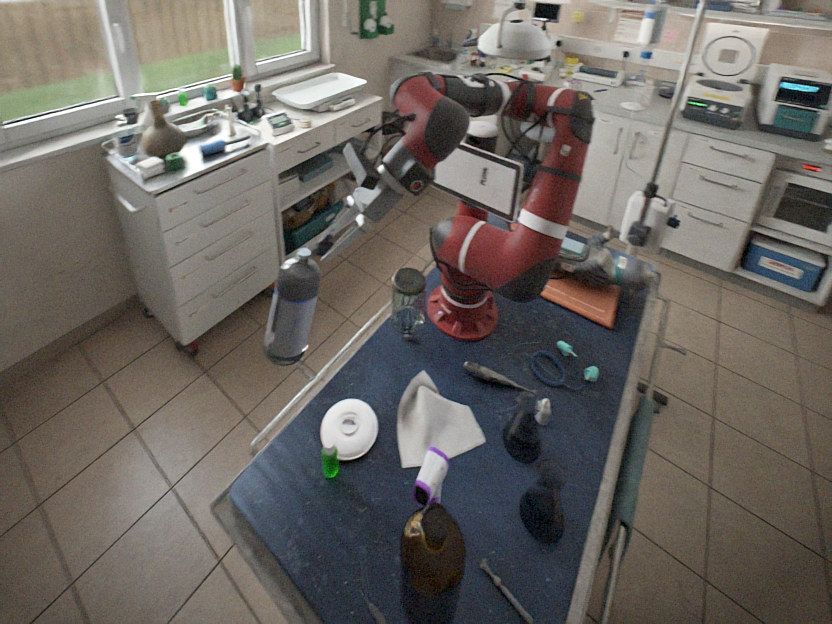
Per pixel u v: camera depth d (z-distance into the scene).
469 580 0.745
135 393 1.778
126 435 1.632
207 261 1.832
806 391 1.849
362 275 2.422
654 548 1.359
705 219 2.363
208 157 1.805
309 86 2.664
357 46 3.094
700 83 2.496
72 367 1.878
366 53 3.196
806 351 2.031
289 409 1.049
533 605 0.719
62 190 1.797
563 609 0.715
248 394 1.785
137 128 1.945
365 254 2.582
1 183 1.627
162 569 1.290
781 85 2.140
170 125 1.768
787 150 2.048
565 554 0.779
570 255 1.369
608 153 2.592
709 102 2.287
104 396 1.764
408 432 0.963
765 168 2.136
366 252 2.598
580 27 3.053
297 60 2.764
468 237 1.032
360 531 0.803
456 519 0.822
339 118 2.380
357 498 0.850
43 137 1.779
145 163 1.656
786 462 1.593
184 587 1.256
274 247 2.140
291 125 2.187
